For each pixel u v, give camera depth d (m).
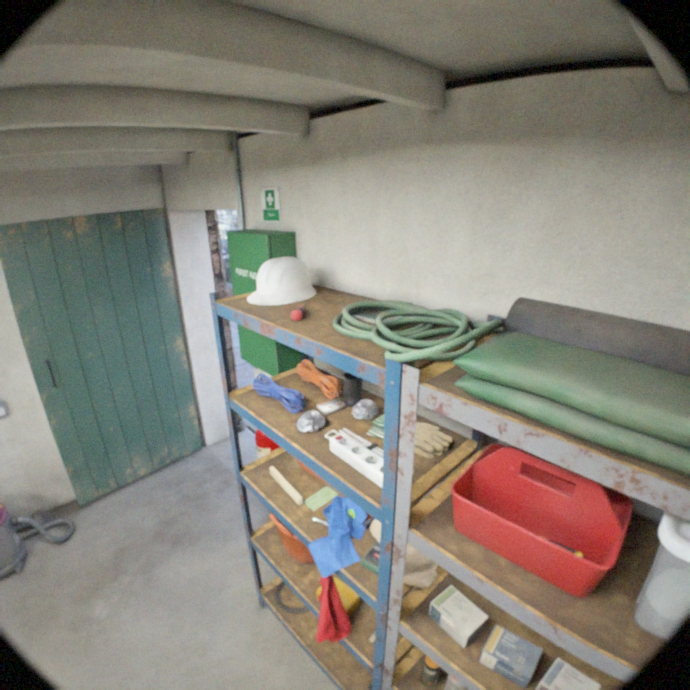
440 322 1.047
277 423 1.346
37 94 0.839
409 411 0.796
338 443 1.160
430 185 1.116
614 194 0.777
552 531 0.824
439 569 1.203
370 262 1.374
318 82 0.757
